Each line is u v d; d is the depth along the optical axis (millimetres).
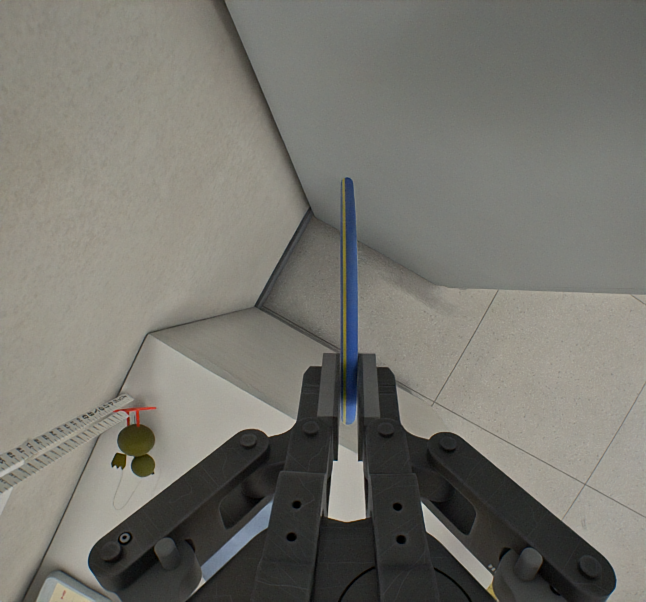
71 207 270
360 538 100
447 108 266
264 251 951
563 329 1253
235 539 510
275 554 90
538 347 1259
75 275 316
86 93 227
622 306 1241
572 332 1252
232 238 671
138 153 311
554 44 162
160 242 435
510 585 93
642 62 146
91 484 543
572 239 352
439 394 1278
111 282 378
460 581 89
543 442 1271
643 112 168
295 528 96
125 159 300
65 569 551
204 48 311
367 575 91
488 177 335
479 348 1266
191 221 483
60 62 198
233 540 510
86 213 290
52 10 178
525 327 1258
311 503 102
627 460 1262
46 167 229
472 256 640
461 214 472
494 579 100
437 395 1279
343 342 158
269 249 991
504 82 206
